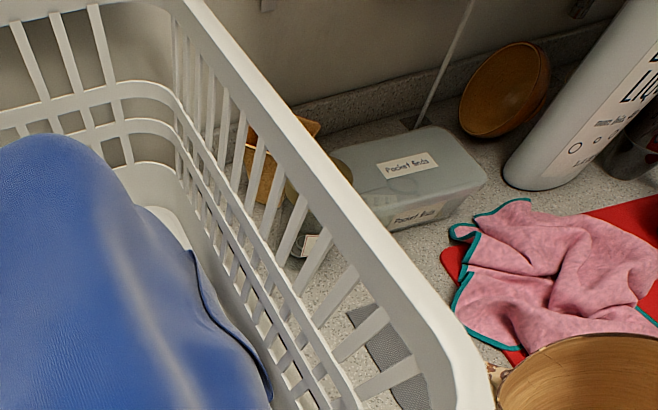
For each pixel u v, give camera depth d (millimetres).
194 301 328
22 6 284
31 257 224
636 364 269
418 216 412
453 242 425
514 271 378
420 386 349
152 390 188
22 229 231
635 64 331
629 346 257
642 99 362
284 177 218
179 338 273
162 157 455
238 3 351
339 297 202
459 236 422
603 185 458
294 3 368
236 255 312
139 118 371
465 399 136
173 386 201
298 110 458
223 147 277
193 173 347
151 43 352
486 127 499
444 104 529
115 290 212
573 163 420
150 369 195
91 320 198
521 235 382
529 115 448
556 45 523
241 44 382
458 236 421
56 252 220
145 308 251
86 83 360
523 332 350
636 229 423
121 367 188
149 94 351
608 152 482
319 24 394
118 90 348
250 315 324
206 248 377
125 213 272
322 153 194
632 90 350
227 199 294
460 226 431
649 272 340
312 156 190
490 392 139
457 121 513
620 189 454
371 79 472
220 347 291
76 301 204
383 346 368
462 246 417
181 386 214
